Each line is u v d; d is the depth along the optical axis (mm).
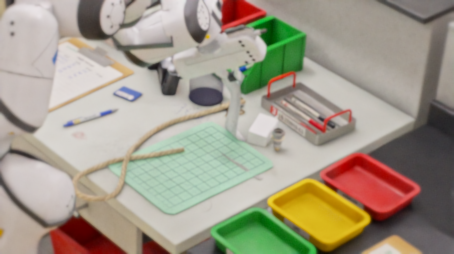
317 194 2420
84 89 2766
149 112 2707
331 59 2901
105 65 2858
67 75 2814
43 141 2584
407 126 2740
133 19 2159
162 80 2782
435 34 2644
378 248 2303
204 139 2621
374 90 2824
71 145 2578
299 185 2409
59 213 1898
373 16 2744
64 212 1907
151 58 2340
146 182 2473
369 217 2390
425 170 2541
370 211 2379
